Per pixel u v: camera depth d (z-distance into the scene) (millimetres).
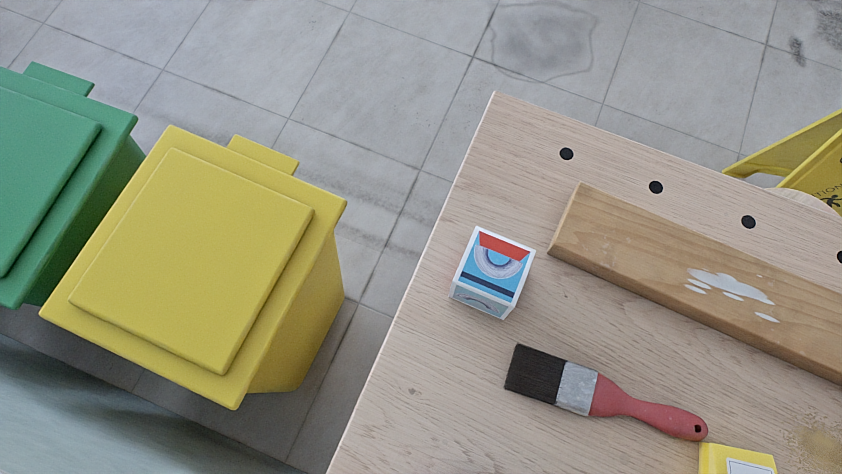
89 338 918
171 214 974
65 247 1021
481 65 1831
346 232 1625
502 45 1860
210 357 896
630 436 607
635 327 647
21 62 1781
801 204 705
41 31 1823
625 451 602
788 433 613
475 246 593
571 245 637
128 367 1482
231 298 928
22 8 1851
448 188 1682
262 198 989
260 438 1434
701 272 631
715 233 689
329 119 1747
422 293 652
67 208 991
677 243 642
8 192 978
